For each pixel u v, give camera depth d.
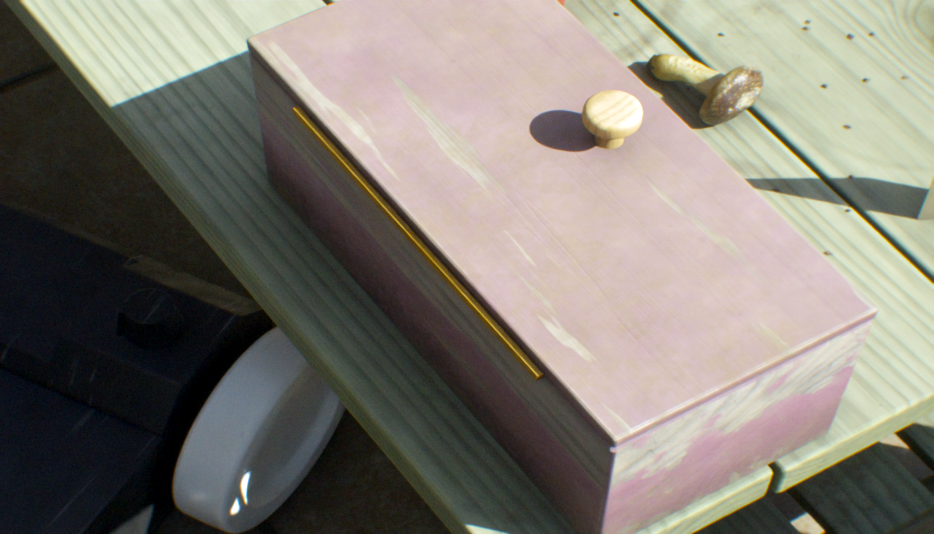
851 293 0.829
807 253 0.840
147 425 1.578
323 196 0.943
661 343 0.815
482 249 0.841
